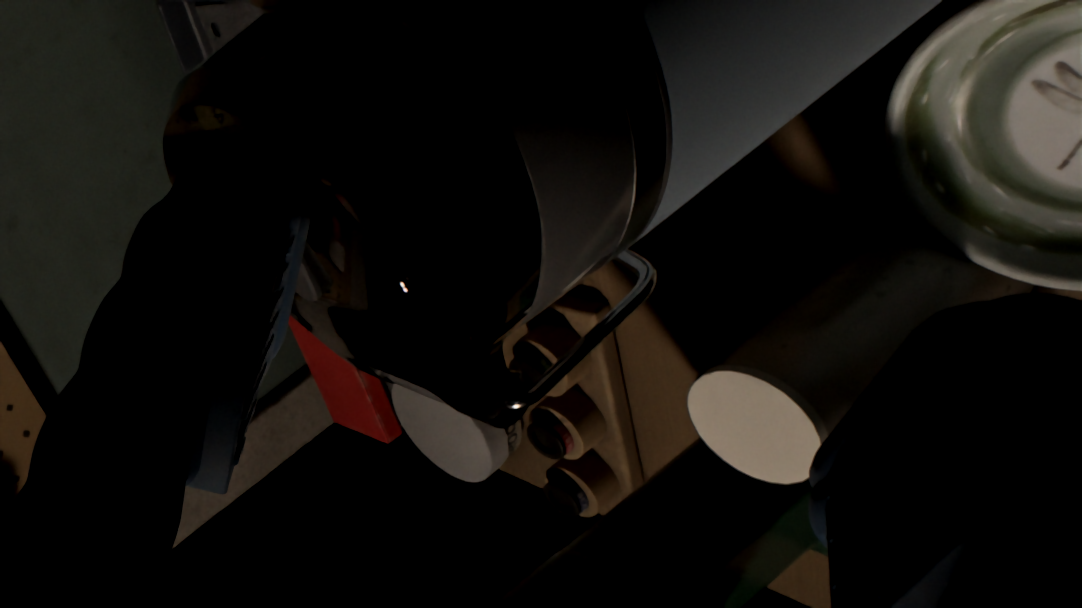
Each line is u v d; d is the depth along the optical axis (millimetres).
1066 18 280
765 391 330
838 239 389
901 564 114
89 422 117
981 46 298
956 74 308
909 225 344
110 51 682
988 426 114
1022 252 319
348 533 2225
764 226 412
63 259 727
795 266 412
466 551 2165
